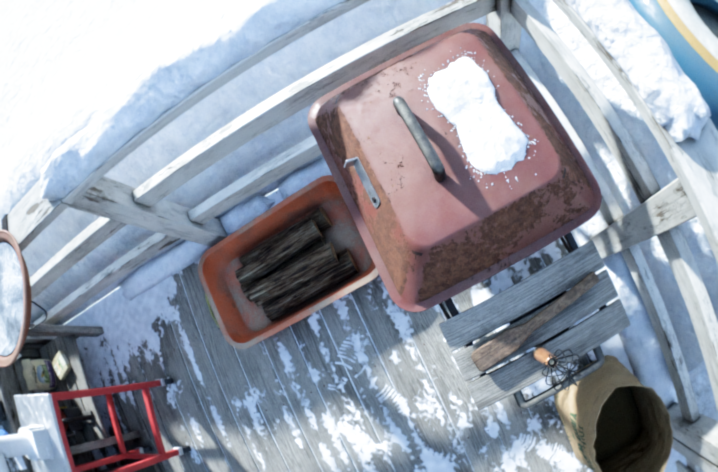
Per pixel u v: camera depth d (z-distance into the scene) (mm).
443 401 1504
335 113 878
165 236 1598
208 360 1792
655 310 1082
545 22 1006
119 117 903
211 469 1701
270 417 1672
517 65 886
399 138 809
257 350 1738
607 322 786
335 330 1664
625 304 1320
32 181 1503
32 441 1031
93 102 1492
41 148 1497
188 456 1743
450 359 1527
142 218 1341
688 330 1092
